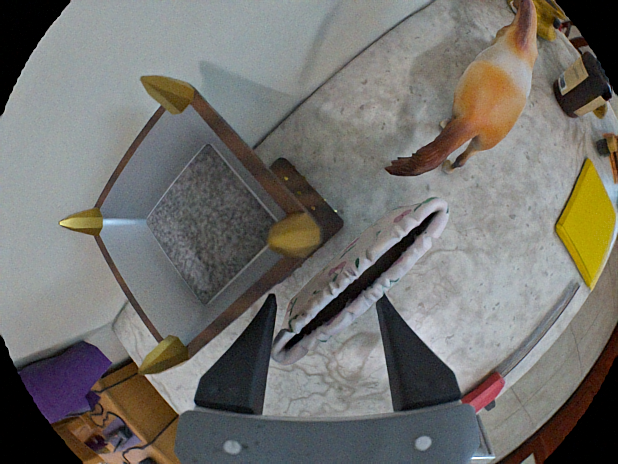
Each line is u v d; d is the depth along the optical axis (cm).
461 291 26.7
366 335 28.8
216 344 32.4
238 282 13.9
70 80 8.5
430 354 11.1
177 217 15.8
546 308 24.3
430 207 13.6
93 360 28.9
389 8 23.6
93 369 27.8
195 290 15.7
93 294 26.5
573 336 86.3
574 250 22.7
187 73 15.6
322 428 8.2
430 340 27.5
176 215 15.8
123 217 15.1
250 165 11.4
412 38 26.6
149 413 53.4
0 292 8.9
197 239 15.6
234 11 13.6
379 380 28.6
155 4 9.1
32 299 15.4
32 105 6.8
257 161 11.4
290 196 11.1
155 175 14.7
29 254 13.0
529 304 24.9
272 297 15.8
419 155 20.0
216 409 9.7
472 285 26.5
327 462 6.9
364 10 21.7
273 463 6.9
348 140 28.6
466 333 26.6
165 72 14.1
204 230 15.5
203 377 10.4
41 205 12.2
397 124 27.5
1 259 8.9
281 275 11.3
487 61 14.3
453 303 26.9
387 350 12.7
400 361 11.0
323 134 29.1
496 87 14.1
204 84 17.7
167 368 11.1
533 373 91.9
